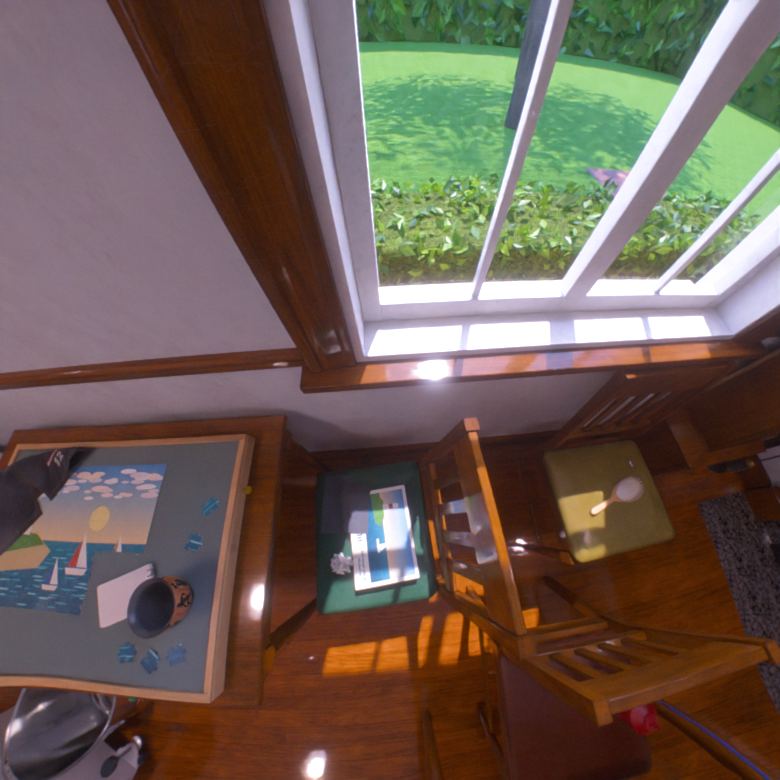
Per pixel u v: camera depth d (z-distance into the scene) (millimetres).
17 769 604
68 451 599
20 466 576
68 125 185
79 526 544
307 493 1318
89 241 281
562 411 1068
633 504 884
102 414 713
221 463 635
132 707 757
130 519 560
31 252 276
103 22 141
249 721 870
